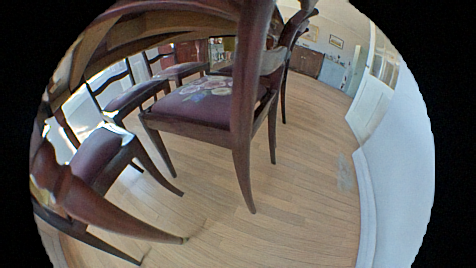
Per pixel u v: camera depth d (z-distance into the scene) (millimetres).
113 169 231
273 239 513
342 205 583
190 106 294
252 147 832
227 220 569
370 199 482
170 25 132
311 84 2036
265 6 50
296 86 1737
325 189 652
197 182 682
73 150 685
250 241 512
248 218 575
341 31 890
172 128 317
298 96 1439
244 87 167
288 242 500
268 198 632
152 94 533
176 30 186
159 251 460
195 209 596
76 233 111
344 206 577
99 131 263
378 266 166
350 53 1339
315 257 438
